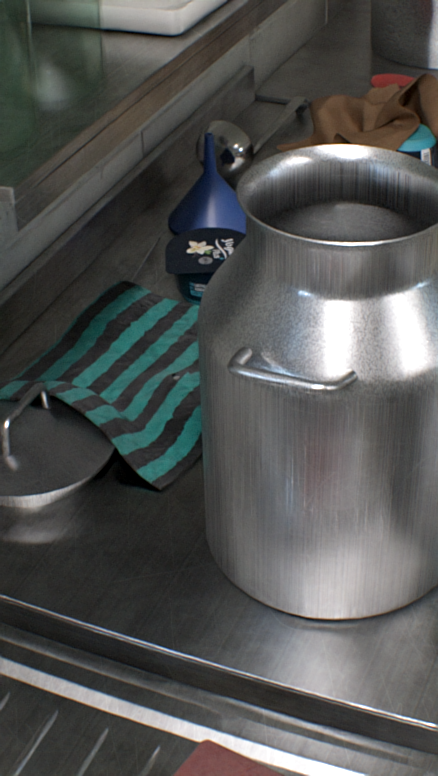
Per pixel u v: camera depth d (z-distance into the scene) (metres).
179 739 0.881
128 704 0.906
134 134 1.576
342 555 0.923
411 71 1.986
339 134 1.657
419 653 0.934
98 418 1.152
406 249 0.834
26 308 1.356
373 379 0.841
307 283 0.848
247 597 0.999
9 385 1.221
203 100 1.763
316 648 0.946
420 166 0.922
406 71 1.986
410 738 0.888
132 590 1.012
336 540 0.915
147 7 1.096
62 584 1.020
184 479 1.134
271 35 1.980
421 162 0.922
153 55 1.017
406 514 0.912
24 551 1.057
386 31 2.008
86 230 1.458
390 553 0.928
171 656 0.954
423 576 0.965
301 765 0.851
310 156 0.950
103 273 1.467
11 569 1.038
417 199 0.929
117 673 0.932
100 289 1.435
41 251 1.399
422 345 0.851
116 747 0.877
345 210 0.983
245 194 0.898
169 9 1.099
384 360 0.842
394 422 0.858
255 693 0.935
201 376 0.949
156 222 1.574
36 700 0.918
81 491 1.125
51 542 1.066
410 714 0.881
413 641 0.946
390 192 0.949
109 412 1.171
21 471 1.101
